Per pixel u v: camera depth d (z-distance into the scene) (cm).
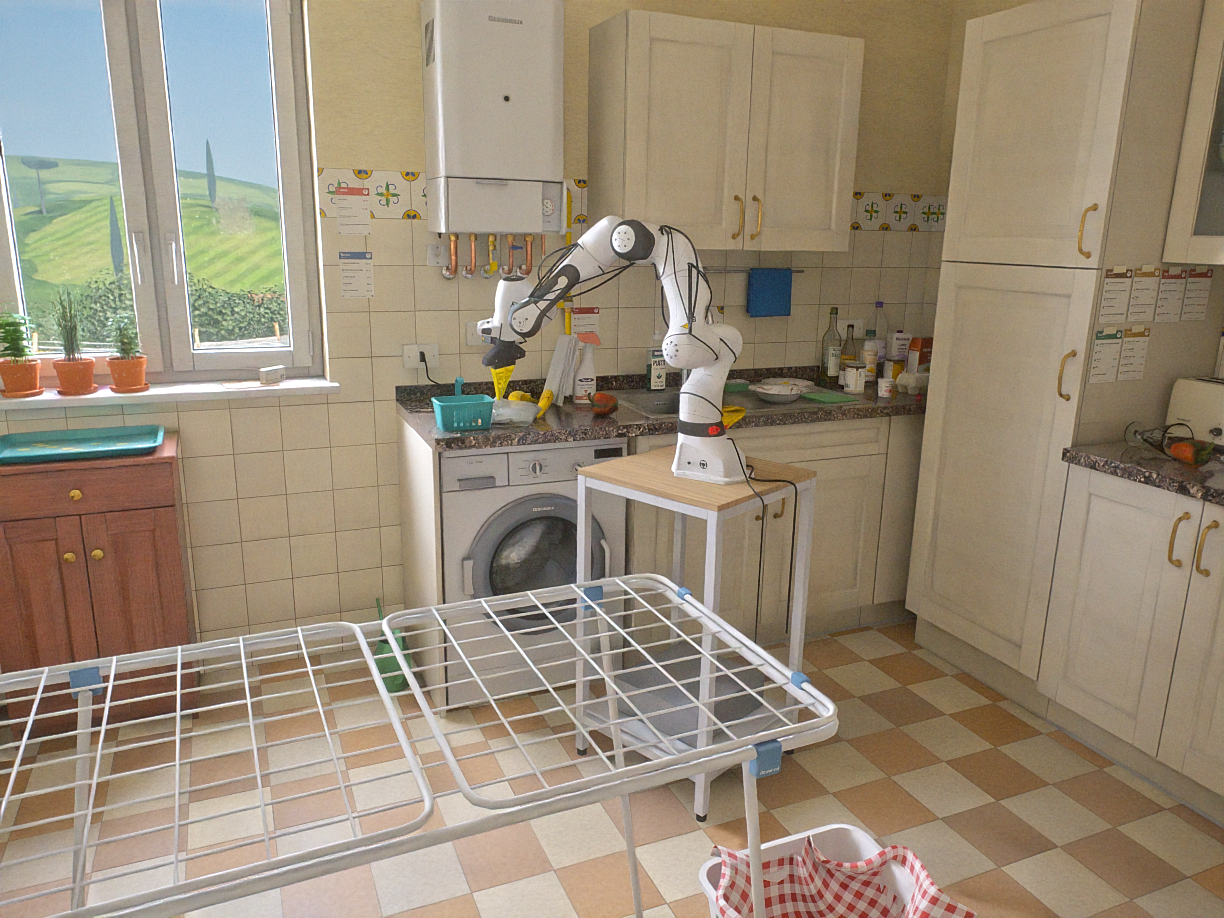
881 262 374.3
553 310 257.4
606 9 304.0
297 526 302.5
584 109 308.9
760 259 350.5
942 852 221.1
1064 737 273.3
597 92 300.6
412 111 286.7
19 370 257.5
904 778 251.0
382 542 315.6
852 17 342.3
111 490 247.7
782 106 302.4
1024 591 278.3
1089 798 243.7
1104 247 244.7
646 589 295.7
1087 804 241.1
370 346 298.4
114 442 262.5
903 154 366.2
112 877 82.9
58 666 119.1
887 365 355.1
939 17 357.9
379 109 282.7
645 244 228.5
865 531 328.4
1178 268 257.8
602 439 278.8
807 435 308.5
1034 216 263.1
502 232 285.7
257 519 296.7
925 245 381.3
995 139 273.9
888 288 378.7
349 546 311.2
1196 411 256.4
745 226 307.2
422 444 267.9
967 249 287.5
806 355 369.8
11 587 243.4
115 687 260.2
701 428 231.0
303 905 199.6
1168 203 250.6
